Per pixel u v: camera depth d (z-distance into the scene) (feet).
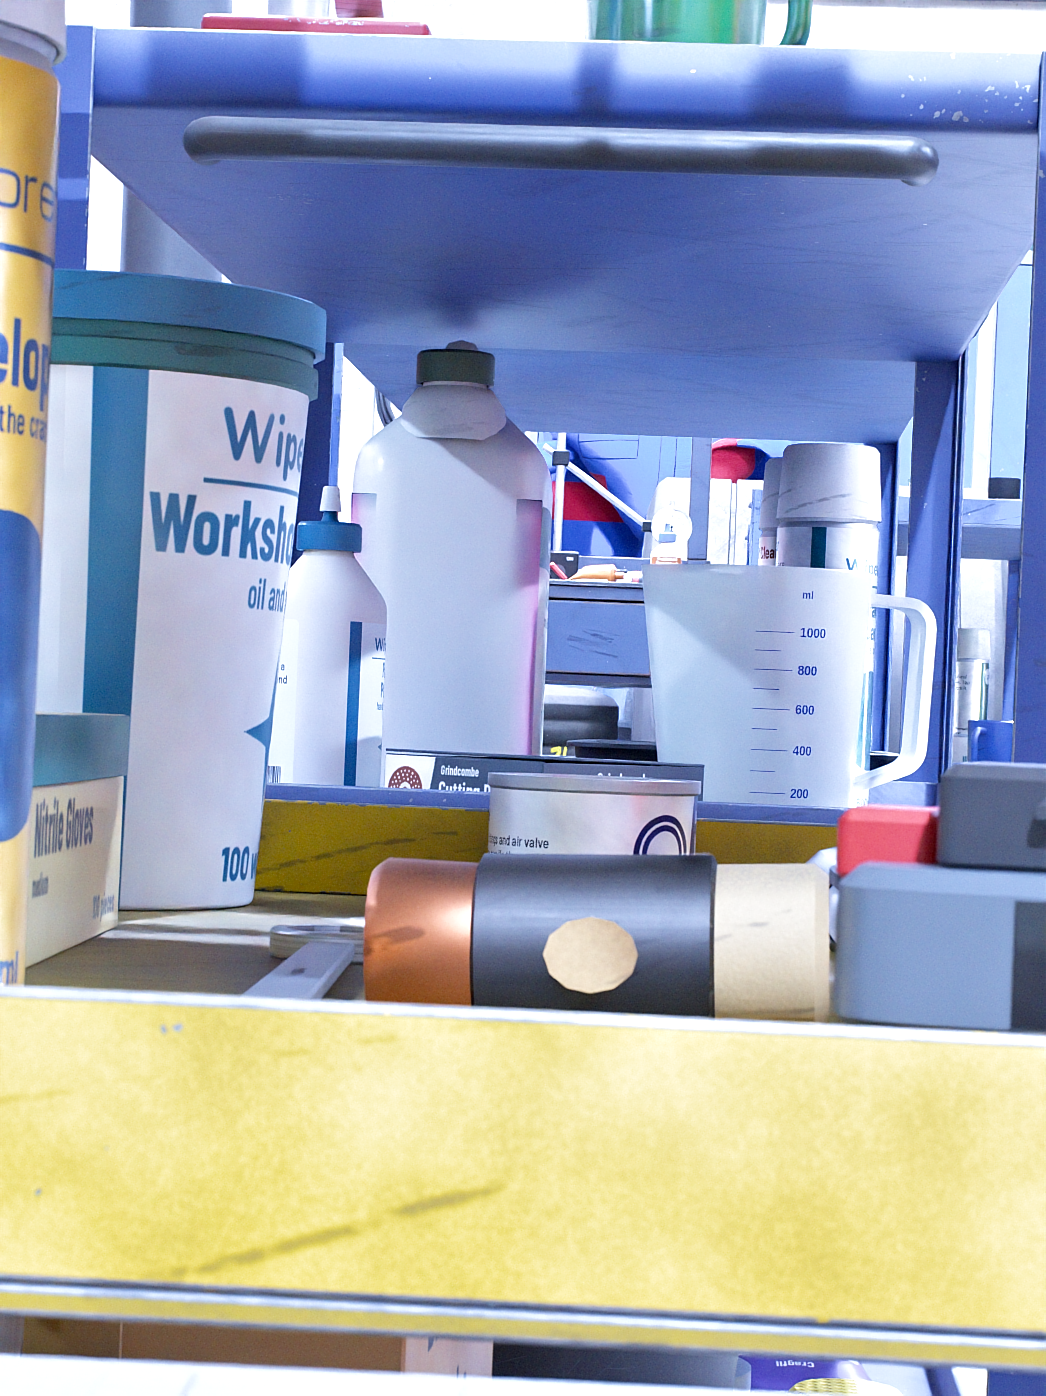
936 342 6.401
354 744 5.574
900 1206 1.151
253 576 3.361
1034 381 4.136
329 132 4.124
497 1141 1.162
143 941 2.884
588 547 20.109
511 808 3.407
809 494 6.133
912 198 4.699
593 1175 1.159
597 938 2.086
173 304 3.246
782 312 6.038
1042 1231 1.148
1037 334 4.136
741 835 3.711
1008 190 4.598
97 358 3.234
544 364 7.928
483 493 6.096
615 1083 1.159
